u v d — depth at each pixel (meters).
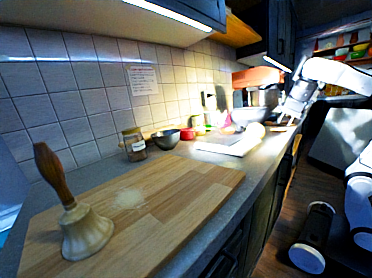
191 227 0.200
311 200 1.306
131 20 0.481
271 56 1.169
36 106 0.440
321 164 1.895
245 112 0.625
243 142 0.490
